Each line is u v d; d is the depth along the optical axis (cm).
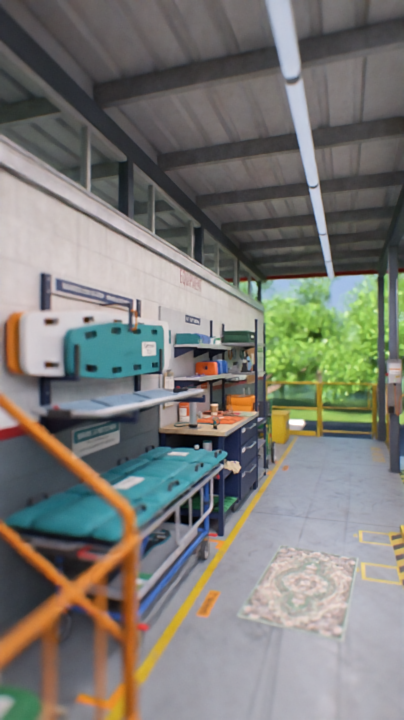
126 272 347.3
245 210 579.8
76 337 245.2
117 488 259.2
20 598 232.9
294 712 192.9
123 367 296.5
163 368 361.0
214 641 241.5
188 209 492.3
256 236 702.7
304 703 198.0
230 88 318.6
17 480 231.3
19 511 222.2
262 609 270.9
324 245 584.3
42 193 251.9
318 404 876.1
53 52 272.4
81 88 294.2
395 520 422.5
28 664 223.3
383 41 255.2
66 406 241.1
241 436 447.3
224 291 625.3
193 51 285.3
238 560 338.6
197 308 511.8
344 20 254.6
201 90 320.9
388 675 215.5
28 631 92.5
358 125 365.4
